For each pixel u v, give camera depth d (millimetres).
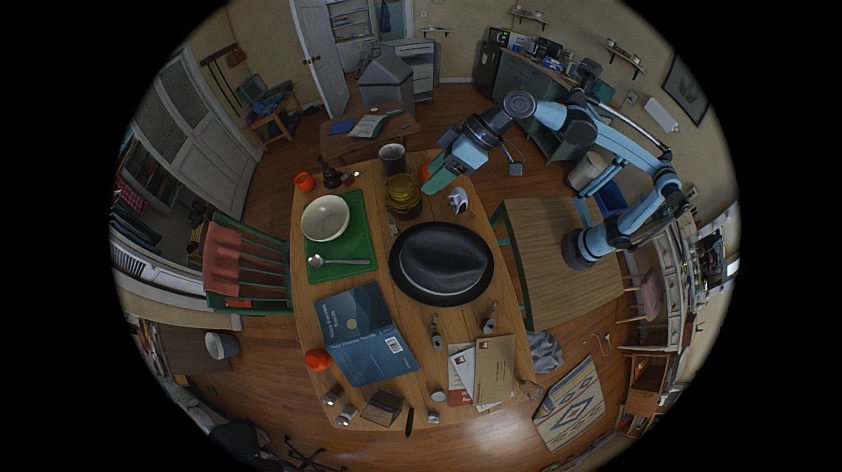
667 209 517
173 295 406
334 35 1900
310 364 333
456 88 2234
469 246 401
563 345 958
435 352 408
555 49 948
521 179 1526
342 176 574
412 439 683
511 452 526
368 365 376
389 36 2278
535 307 494
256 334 976
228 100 936
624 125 865
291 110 1982
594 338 940
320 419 712
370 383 356
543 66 1044
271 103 1445
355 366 372
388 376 367
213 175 1008
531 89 1305
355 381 356
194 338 539
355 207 571
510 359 386
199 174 824
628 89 613
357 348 384
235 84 971
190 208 1061
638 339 823
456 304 449
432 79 1673
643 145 755
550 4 529
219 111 877
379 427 297
